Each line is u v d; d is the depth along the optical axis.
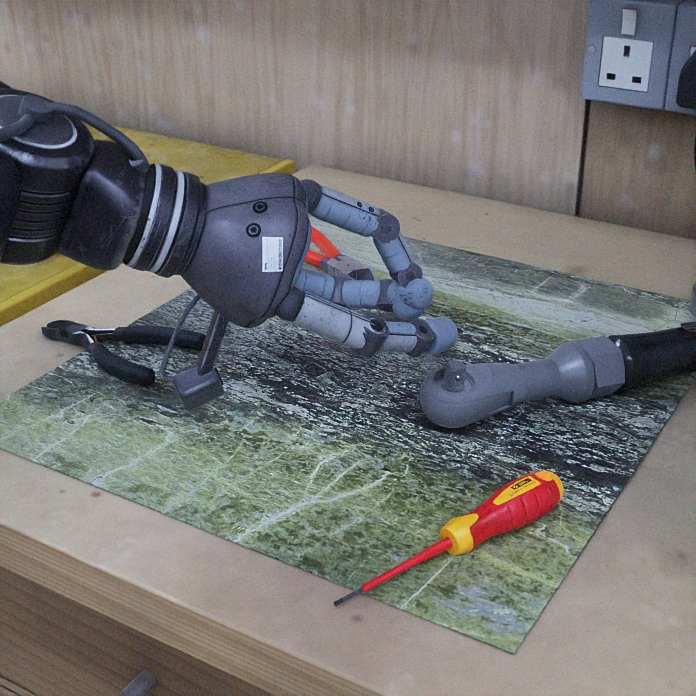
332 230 0.989
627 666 0.518
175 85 1.228
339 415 0.713
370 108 1.107
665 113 0.952
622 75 0.915
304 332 0.816
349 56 1.094
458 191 1.094
